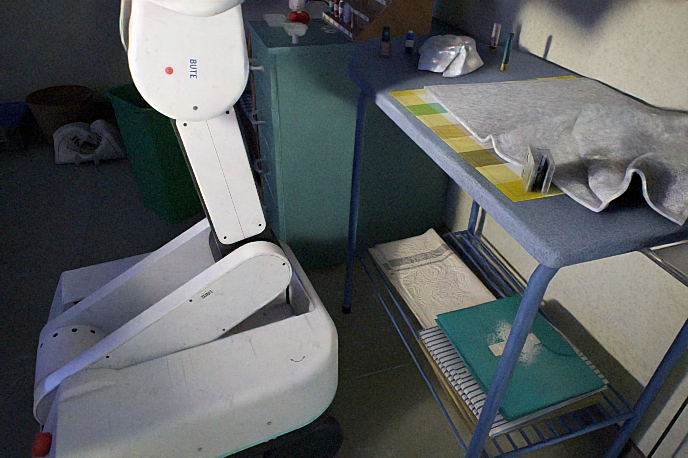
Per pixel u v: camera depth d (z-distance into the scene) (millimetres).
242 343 942
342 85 1361
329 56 1302
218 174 804
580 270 1167
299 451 1040
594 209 587
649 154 596
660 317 974
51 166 2288
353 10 1387
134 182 2185
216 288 883
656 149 729
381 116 1457
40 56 2504
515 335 670
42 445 786
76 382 832
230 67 664
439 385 1324
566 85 969
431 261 1363
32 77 2546
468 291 1262
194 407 824
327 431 1036
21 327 1457
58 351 917
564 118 749
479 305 1104
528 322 650
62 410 813
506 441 1192
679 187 577
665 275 948
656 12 879
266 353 924
